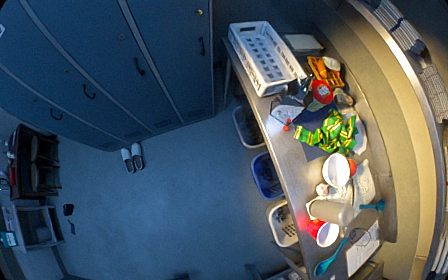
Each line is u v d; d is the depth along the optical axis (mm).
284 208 1343
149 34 453
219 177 1393
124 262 1084
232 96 1605
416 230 251
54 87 377
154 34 463
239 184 1387
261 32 703
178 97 957
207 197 1342
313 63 620
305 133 594
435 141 121
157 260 1140
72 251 982
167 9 384
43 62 244
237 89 1461
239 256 1208
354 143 538
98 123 813
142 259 1124
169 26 457
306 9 686
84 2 194
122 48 450
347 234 493
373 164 587
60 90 416
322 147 573
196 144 1457
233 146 1472
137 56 525
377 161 567
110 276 993
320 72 584
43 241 639
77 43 305
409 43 137
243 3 928
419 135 294
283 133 595
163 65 644
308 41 666
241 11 1007
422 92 141
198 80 864
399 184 429
